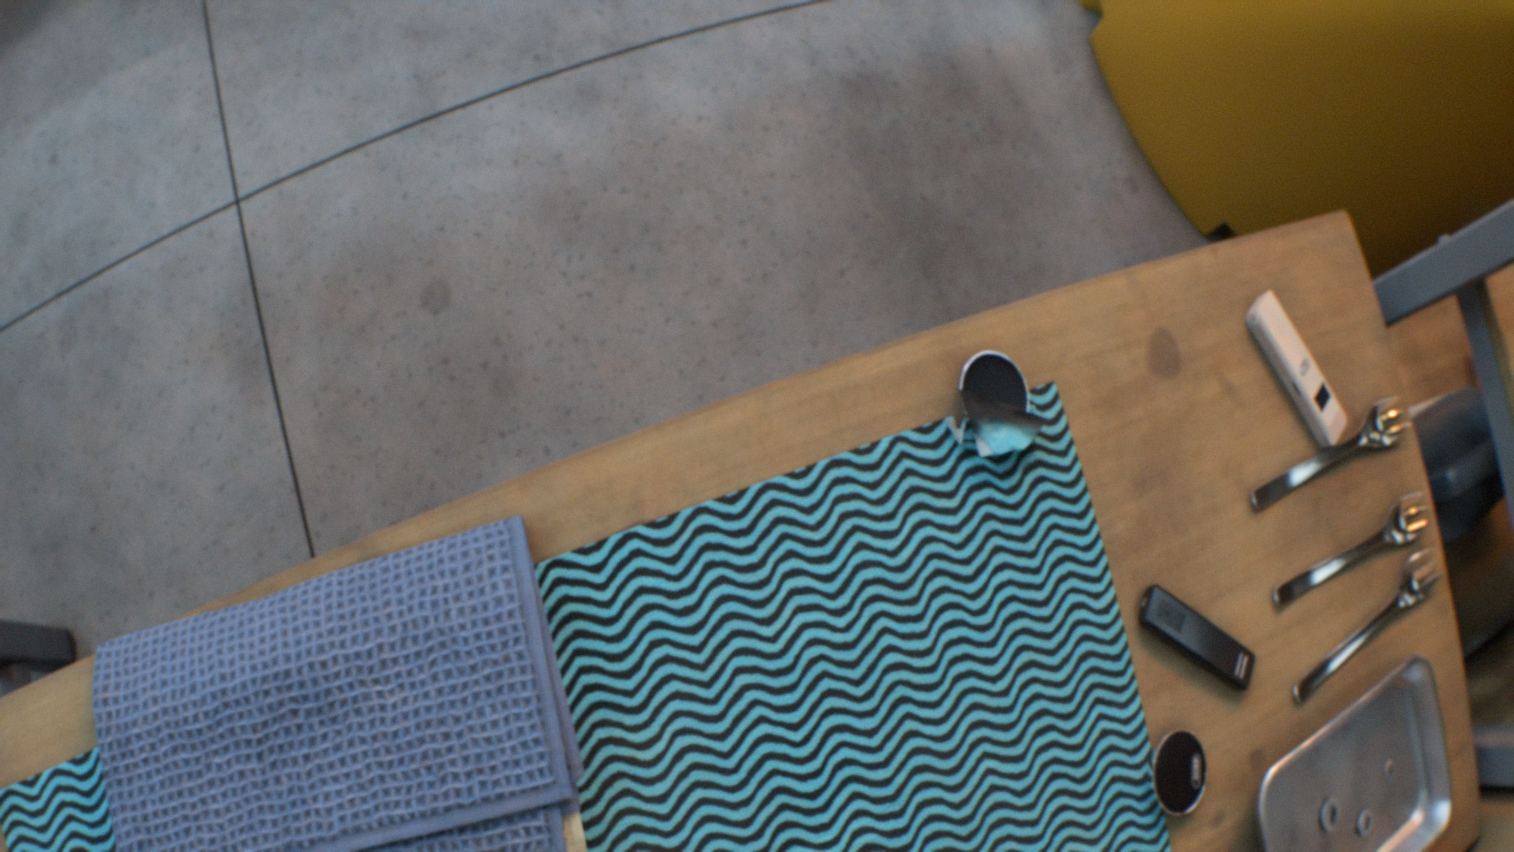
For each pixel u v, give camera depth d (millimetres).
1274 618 574
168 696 548
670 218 1505
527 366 1496
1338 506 578
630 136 1512
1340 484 578
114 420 1497
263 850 545
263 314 1502
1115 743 571
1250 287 585
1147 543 577
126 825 545
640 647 575
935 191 1506
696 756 572
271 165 1514
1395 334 938
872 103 1514
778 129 1512
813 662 574
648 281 1501
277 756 547
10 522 1491
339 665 544
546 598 576
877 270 1500
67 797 573
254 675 543
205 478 1491
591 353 1496
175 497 1490
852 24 1521
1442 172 946
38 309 1507
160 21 1530
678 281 1500
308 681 543
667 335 1497
